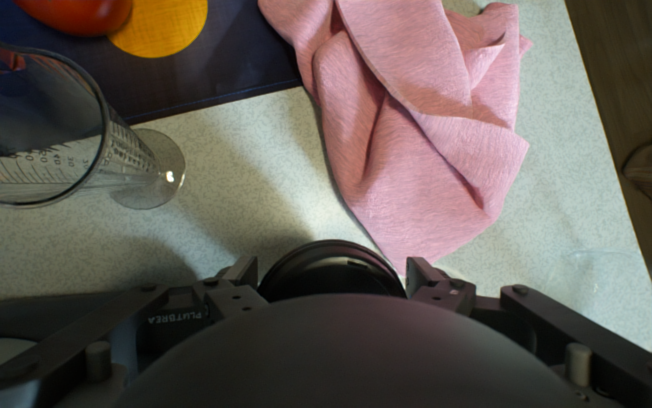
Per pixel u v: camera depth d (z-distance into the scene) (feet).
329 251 0.496
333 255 0.487
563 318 0.332
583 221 0.933
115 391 0.265
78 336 0.294
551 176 0.928
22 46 0.780
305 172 0.848
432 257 0.794
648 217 4.359
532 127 0.929
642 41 4.485
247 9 0.848
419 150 0.774
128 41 0.809
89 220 0.781
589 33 4.403
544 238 0.916
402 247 0.790
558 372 0.291
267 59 0.847
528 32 0.944
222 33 0.837
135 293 0.393
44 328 0.695
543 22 0.952
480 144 0.760
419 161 0.778
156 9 0.821
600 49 4.410
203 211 0.813
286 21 0.778
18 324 0.690
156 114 0.808
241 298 0.337
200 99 0.822
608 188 0.948
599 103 4.364
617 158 4.352
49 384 0.247
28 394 0.238
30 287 0.758
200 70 0.826
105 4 0.678
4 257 0.755
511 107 0.837
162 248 0.798
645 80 4.462
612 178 0.952
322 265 0.483
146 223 0.796
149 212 0.799
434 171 0.801
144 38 0.814
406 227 0.776
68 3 0.654
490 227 0.898
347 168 0.787
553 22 0.956
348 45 0.774
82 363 0.274
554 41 0.953
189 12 0.830
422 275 0.475
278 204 0.835
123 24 0.810
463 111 0.776
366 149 0.808
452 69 0.764
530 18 0.947
